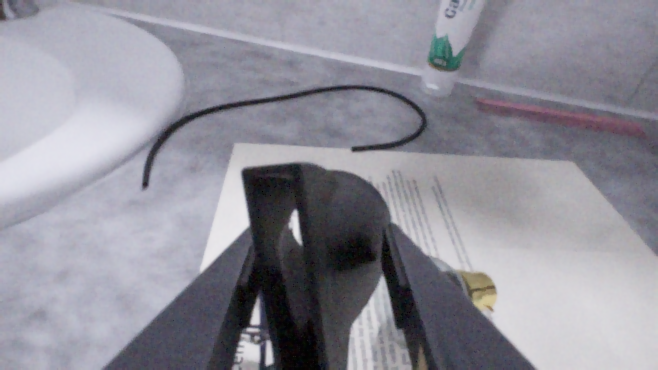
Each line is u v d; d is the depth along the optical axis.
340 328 0.114
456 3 0.363
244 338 0.179
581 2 0.379
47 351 0.176
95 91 0.324
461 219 0.270
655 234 0.278
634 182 0.326
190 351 0.073
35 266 0.209
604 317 0.219
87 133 0.278
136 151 0.286
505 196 0.295
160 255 0.222
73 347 0.178
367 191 0.149
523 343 0.202
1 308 0.189
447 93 0.417
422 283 0.095
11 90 0.426
